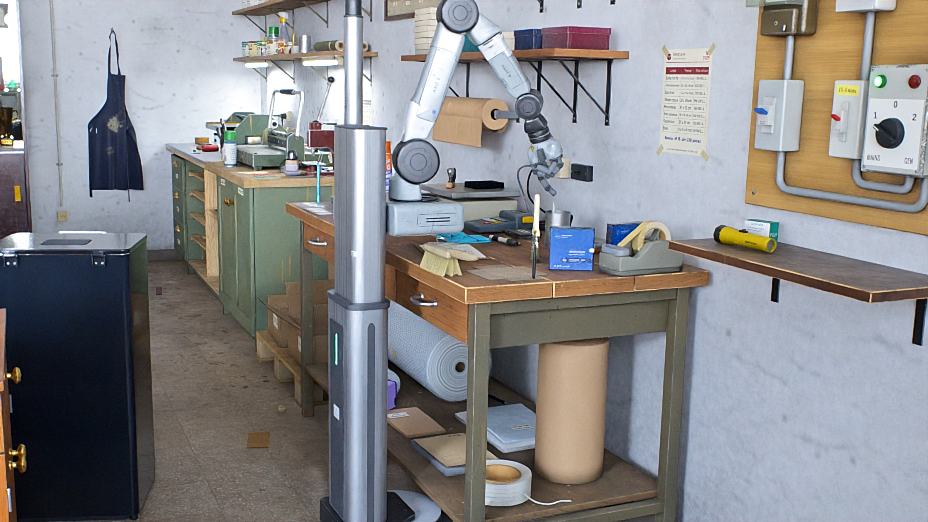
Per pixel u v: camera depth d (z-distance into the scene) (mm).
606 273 2511
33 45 6616
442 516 2943
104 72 6824
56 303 2838
